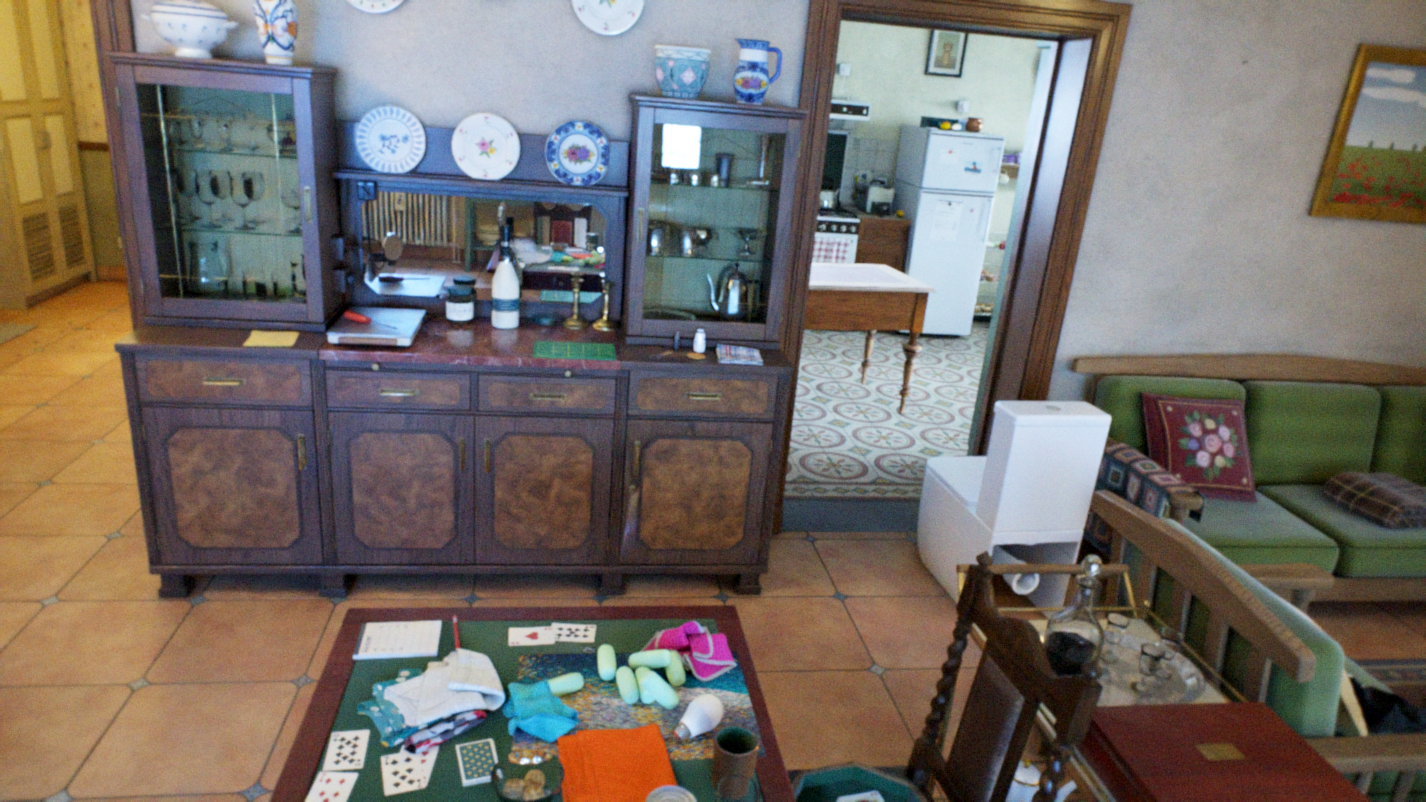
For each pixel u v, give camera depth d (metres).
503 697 1.588
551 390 2.997
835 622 3.262
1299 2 3.431
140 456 2.883
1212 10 3.395
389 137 3.093
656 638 1.818
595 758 1.483
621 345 3.153
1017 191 4.370
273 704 2.616
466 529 3.127
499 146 3.152
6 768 2.311
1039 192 3.709
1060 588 3.359
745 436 3.157
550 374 2.988
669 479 3.166
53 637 2.819
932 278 7.081
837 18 3.200
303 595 3.146
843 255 6.898
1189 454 3.445
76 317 5.918
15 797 2.227
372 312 3.118
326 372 2.874
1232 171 3.626
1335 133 3.615
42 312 5.959
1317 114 3.595
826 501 4.217
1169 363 3.780
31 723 2.466
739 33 3.185
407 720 1.511
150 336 2.820
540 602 3.227
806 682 2.919
